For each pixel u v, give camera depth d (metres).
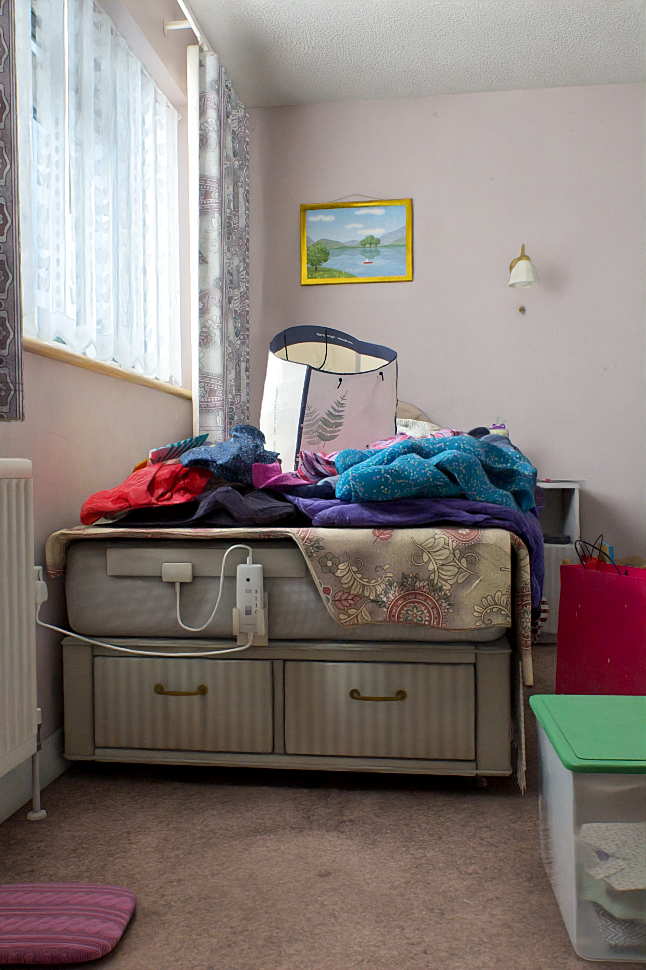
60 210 2.078
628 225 3.586
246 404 3.384
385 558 1.728
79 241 2.199
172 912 1.311
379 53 3.308
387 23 3.084
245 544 1.835
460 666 1.764
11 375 1.434
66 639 1.884
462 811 1.694
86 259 2.209
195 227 2.780
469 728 1.763
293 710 1.812
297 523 1.972
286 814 1.688
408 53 3.309
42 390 1.881
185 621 1.835
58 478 1.959
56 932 1.194
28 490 1.615
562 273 3.627
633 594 1.914
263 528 1.811
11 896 1.298
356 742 1.795
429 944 1.216
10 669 1.550
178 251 2.961
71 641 1.881
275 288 3.793
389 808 1.713
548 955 1.184
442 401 3.706
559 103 3.613
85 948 1.168
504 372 3.668
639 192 3.577
